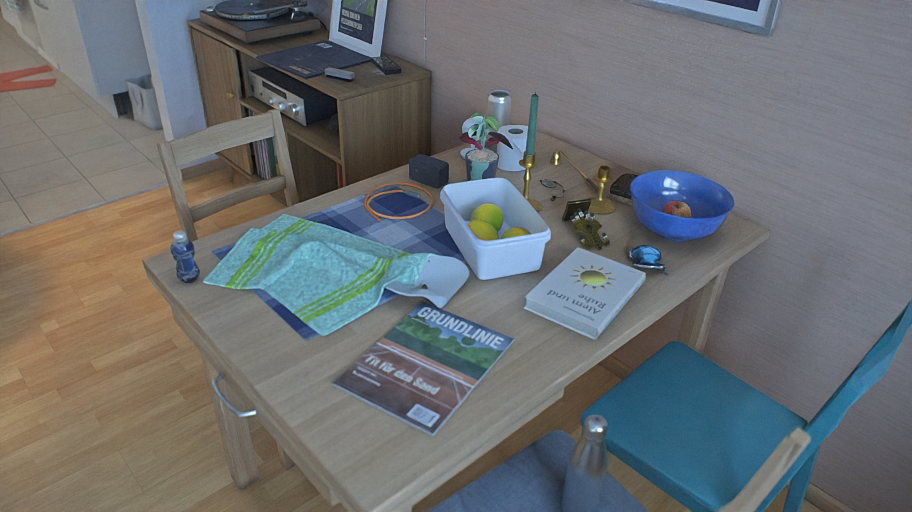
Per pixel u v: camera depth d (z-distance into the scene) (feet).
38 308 8.178
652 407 5.082
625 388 5.244
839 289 5.250
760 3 4.898
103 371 7.306
